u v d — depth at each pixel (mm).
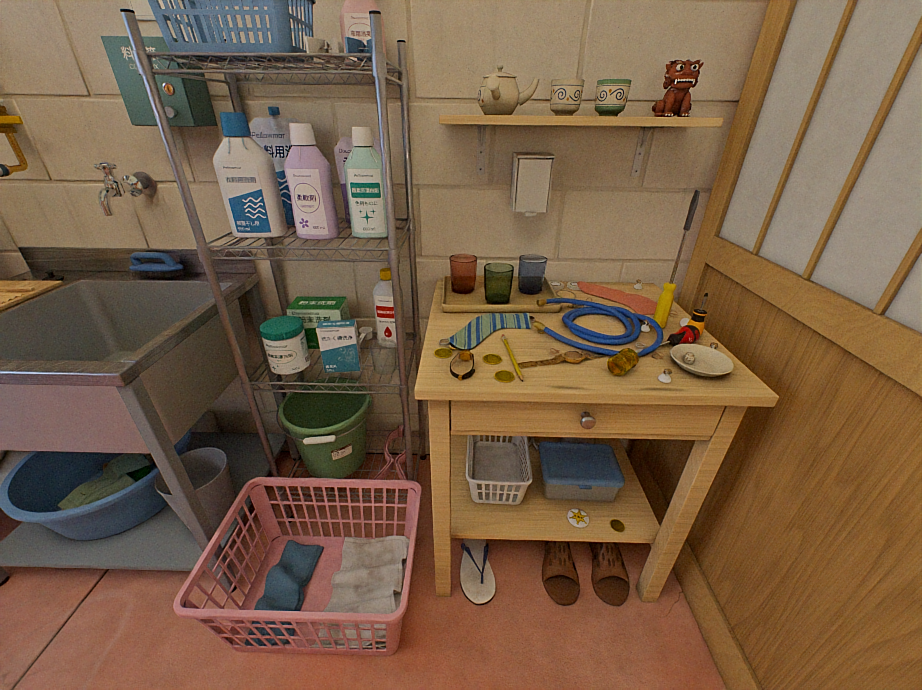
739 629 891
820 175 709
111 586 1111
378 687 920
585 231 1114
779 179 803
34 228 1142
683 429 773
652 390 708
